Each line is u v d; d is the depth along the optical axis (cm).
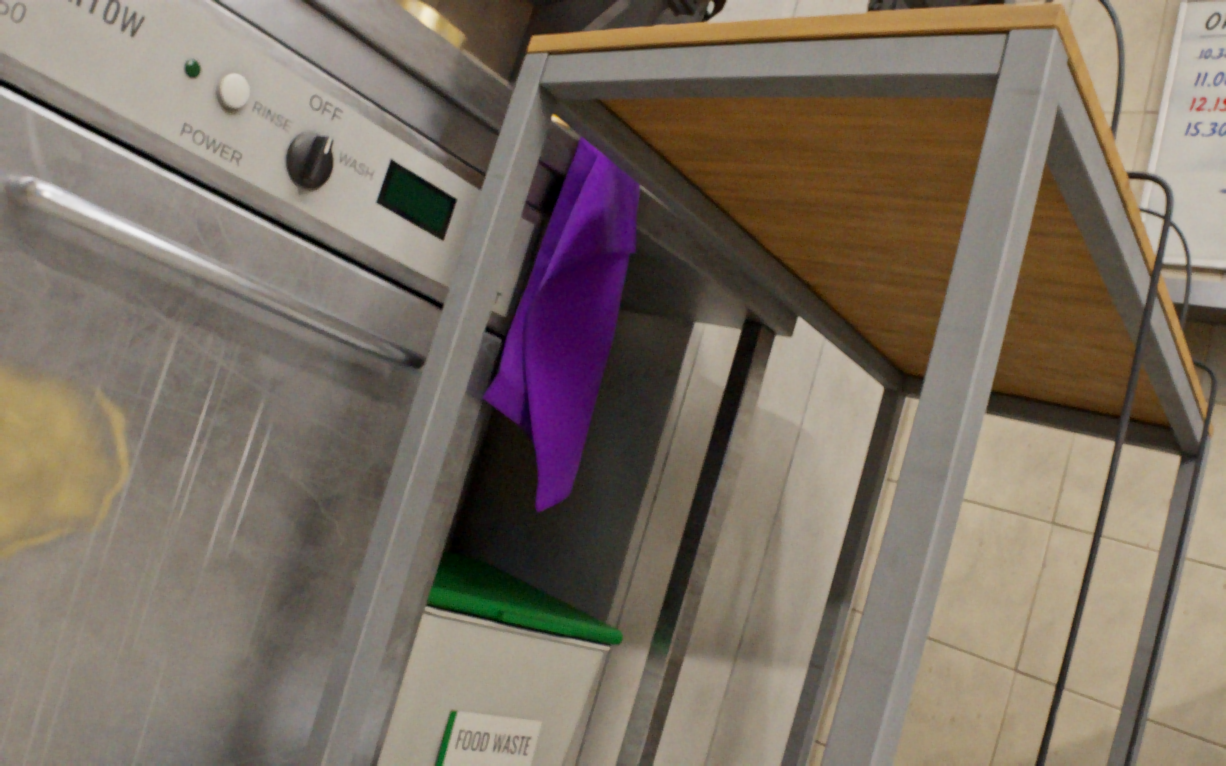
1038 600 169.8
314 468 82.5
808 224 100.2
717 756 163.7
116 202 68.1
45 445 66.7
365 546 87.1
